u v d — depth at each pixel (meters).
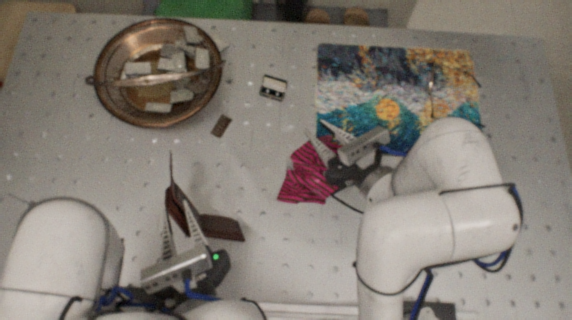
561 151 0.986
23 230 0.380
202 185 0.939
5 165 0.947
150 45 0.978
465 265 0.887
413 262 0.454
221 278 0.640
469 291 0.868
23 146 0.964
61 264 0.368
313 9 1.587
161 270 0.564
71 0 1.679
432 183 0.525
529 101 1.032
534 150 0.985
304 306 0.814
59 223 0.379
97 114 0.997
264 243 0.896
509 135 1.002
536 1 2.288
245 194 0.934
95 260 0.394
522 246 0.904
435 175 0.506
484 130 1.001
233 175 0.949
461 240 0.451
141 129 0.985
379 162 0.803
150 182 0.939
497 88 1.044
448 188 0.481
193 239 0.676
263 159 0.964
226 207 0.922
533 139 1.001
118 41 0.950
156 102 0.937
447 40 1.092
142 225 0.905
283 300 0.856
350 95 1.025
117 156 0.960
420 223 0.448
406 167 0.577
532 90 1.044
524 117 1.016
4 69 1.539
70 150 0.963
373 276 0.465
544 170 0.968
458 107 1.019
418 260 0.454
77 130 0.981
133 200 0.924
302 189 0.921
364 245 0.470
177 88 0.941
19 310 0.348
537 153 0.983
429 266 0.504
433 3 2.266
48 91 1.017
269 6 1.613
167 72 0.961
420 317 0.734
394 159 0.970
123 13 1.737
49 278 0.360
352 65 1.055
